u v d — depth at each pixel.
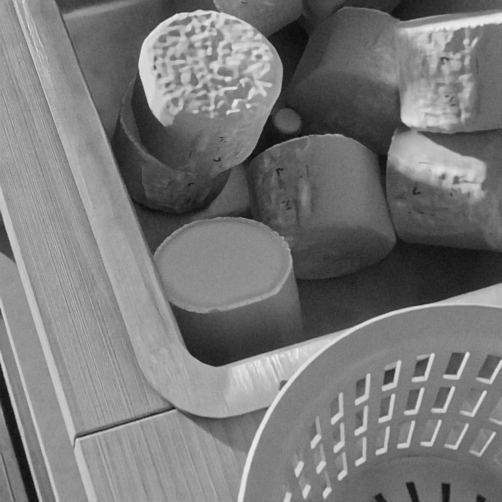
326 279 0.746
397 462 0.565
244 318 0.639
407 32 0.682
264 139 0.788
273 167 0.708
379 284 0.745
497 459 0.569
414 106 0.687
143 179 0.739
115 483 0.560
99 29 0.851
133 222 0.631
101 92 0.822
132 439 0.571
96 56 0.838
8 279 1.197
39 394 1.132
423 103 0.680
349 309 0.736
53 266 0.621
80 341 0.598
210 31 0.688
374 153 0.729
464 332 0.509
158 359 0.589
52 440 1.108
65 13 0.855
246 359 0.593
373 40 0.742
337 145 0.702
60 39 0.696
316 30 0.790
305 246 0.693
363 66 0.726
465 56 0.658
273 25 0.794
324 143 0.702
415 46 0.677
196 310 0.636
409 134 0.710
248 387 0.582
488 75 0.656
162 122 0.676
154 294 0.608
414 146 0.702
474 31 0.653
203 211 0.772
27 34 0.698
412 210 0.701
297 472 0.506
